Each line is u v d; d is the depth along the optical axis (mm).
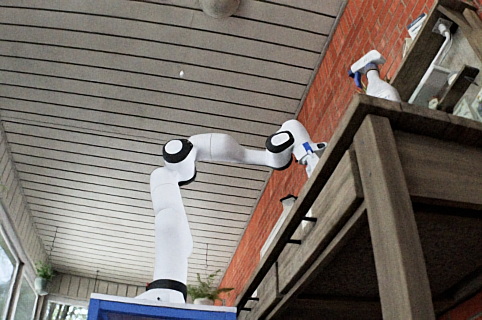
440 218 716
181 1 2541
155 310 1069
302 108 3199
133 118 3360
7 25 2621
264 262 1187
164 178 1579
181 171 1640
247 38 2767
